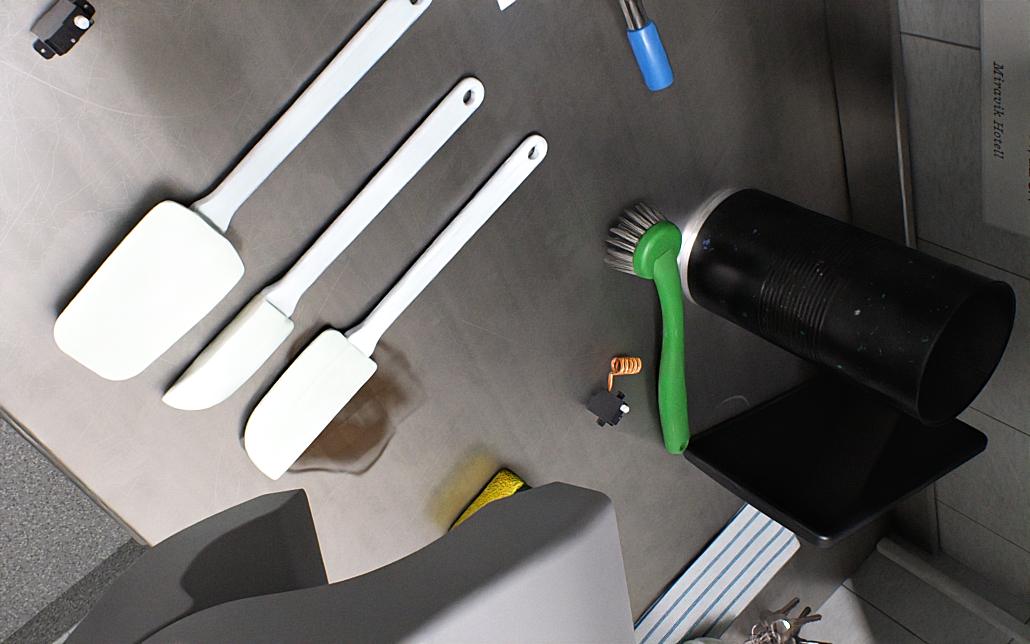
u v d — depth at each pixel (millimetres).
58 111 430
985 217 745
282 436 565
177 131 465
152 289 475
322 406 573
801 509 753
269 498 263
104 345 471
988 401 895
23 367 467
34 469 1468
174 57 451
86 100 435
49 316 464
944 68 684
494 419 679
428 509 676
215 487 561
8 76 413
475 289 620
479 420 671
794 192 783
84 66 429
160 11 439
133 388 505
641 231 653
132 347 479
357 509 635
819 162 787
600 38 598
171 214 461
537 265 644
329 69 491
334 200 532
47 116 428
